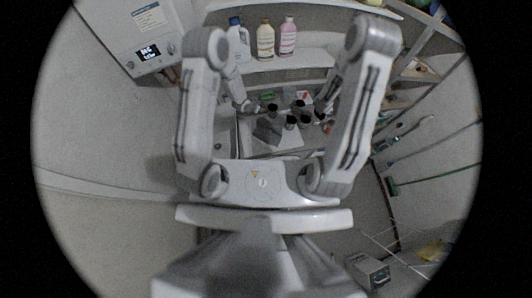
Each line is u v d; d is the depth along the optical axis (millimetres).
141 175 613
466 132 419
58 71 204
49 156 183
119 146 498
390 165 1205
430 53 592
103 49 387
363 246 1095
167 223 813
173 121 1030
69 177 236
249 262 65
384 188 1343
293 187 396
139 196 548
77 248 211
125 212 509
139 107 659
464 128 434
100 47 368
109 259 320
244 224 288
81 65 294
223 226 287
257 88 1102
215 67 241
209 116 281
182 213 305
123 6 250
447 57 461
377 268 689
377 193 1378
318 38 726
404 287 454
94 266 240
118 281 301
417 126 852
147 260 521
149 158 702
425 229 696
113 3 227
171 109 1014
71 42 228
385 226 1152
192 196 400
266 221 218
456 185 482
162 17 333
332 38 722
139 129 649
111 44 341
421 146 846
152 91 783
